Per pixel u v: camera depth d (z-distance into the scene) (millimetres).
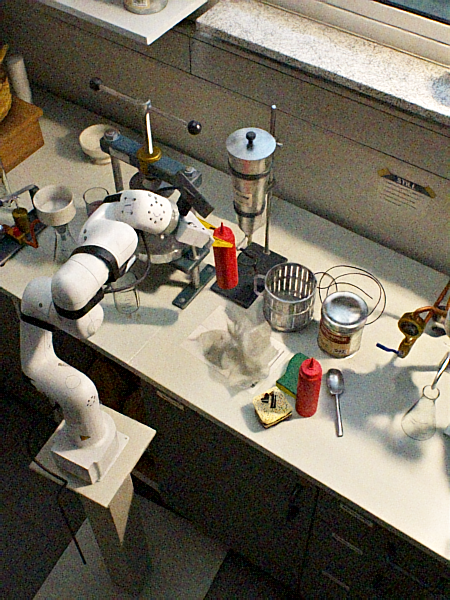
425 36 1671
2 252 2050
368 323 1913
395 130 1773
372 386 1795
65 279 1317
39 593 2355
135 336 1892
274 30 1784
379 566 1775
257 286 1980
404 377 1811
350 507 1657
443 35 1644
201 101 2170
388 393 1783
